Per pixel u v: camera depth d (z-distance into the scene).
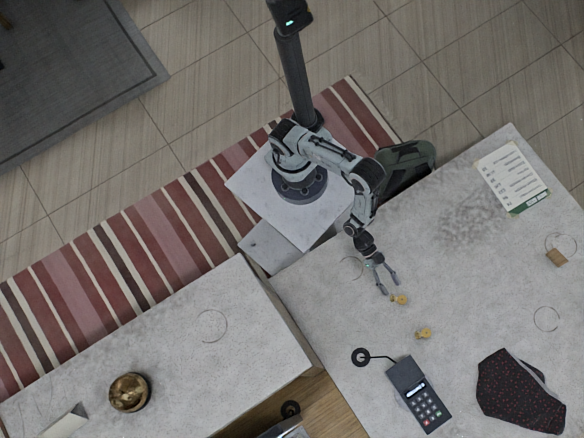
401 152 1.978
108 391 1.092
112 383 1.094
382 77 2.550
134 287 2.290
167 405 1.120
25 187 2.408
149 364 1.141
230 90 2.531
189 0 2.654
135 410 1.097
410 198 1.595
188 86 2.536
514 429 1.433
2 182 2.413
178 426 1.110
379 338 1.492
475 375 1.468
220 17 2.631
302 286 1.528
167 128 2.481
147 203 2.384
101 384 1.131
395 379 1.358
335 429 1.432
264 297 1.178
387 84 2.541
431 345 1.488
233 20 2.627
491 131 2.481
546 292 1.526
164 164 2.436
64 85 2.530
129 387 1.083
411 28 2.617
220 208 2.380
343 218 2.355
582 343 1.490
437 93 2.530
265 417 1.439
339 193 1.622
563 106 2.514
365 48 2.589
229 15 2.634
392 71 2.558
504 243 1.561
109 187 2.408
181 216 2.370
